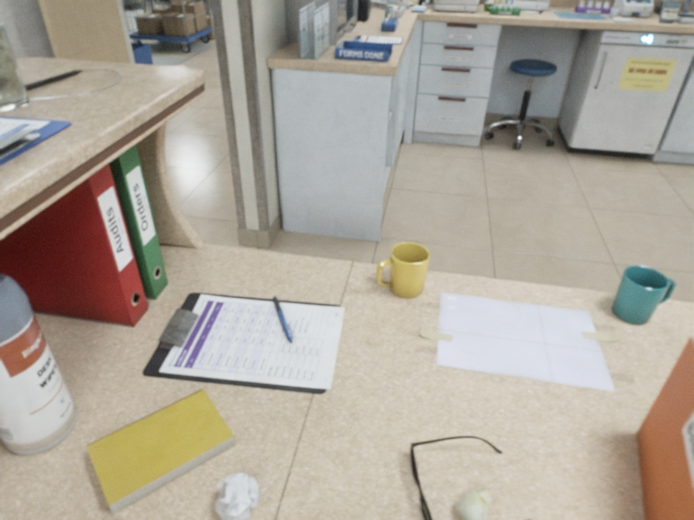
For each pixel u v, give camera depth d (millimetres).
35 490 684
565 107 3878
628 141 3509
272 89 2360
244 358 886
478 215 2910
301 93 2289
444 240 2681
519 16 3247
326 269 1118
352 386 843
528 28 3725
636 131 3462
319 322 967
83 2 3818
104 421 778
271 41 2267
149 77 925
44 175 597
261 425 776
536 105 4019
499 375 868
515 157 3617
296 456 733
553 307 1019
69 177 641
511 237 2716
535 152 3700
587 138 3549
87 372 859
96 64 996
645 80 3276
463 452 742
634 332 963
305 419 786
